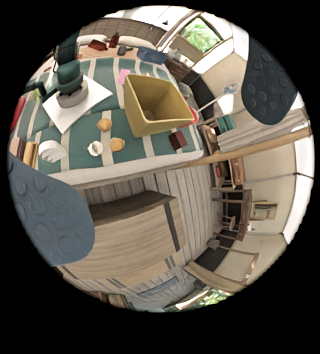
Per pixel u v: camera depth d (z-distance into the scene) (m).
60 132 0.170
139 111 0.166
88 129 0.232
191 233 1.042
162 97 0.317
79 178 0.204
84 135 0.223
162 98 0.319
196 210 1.171
